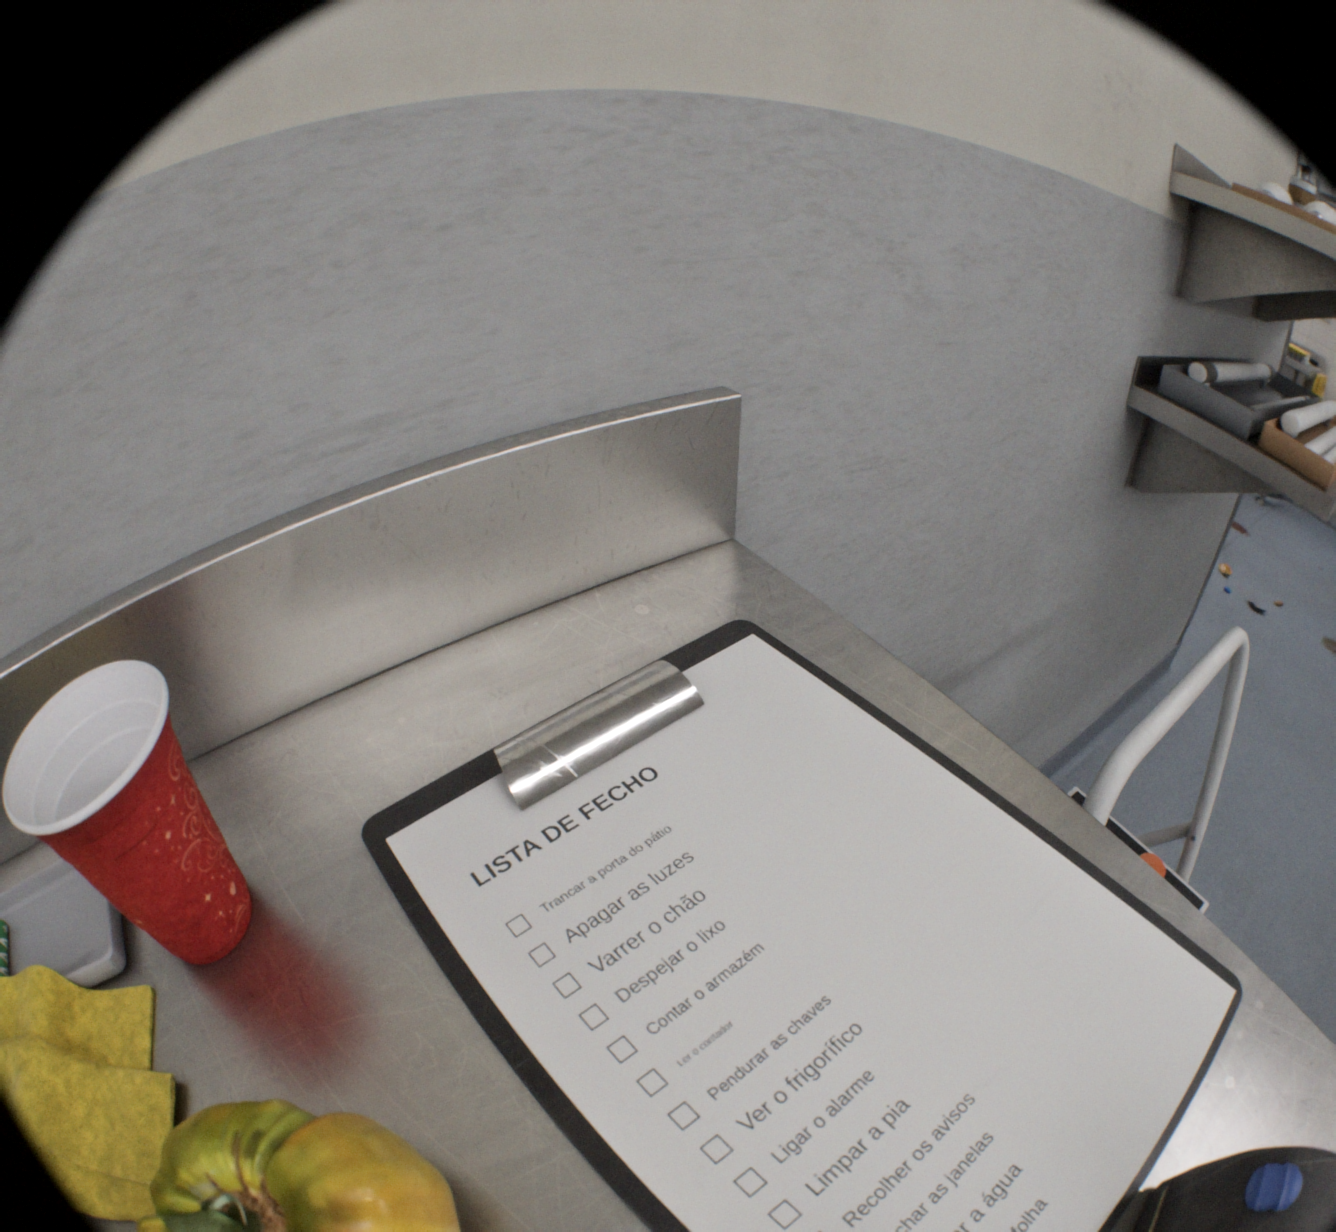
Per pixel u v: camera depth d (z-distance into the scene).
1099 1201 0.174
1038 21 0.314
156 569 0.262
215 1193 0.123
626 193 0.295
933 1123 0.202
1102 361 0.653
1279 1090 0.194
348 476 0.307
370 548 0.314
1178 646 1.754
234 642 0.291
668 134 0.281
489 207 0.262
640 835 0.286
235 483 0.269
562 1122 0.202
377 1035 0.220
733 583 0.424
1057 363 0.604
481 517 0.344
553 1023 0.226
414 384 0.300
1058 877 0.273
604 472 0.373
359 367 0.277
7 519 0.190
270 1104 0.155
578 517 0.381
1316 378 2.396
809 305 0.406
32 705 0.224
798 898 0.267
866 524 0.576
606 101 0.252
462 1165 0.189
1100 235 0.520
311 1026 0.218
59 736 0.184
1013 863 0.279
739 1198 0.185
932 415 0.542
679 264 0.340
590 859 0.277
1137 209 0.526
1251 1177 0.131
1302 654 1.961
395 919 0.256
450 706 0.342
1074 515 0.819
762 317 0.393
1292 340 2.611
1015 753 0.331
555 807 0.295
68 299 0.160
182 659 0.276
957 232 0.430
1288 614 2.149
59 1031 0.175
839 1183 0.188
